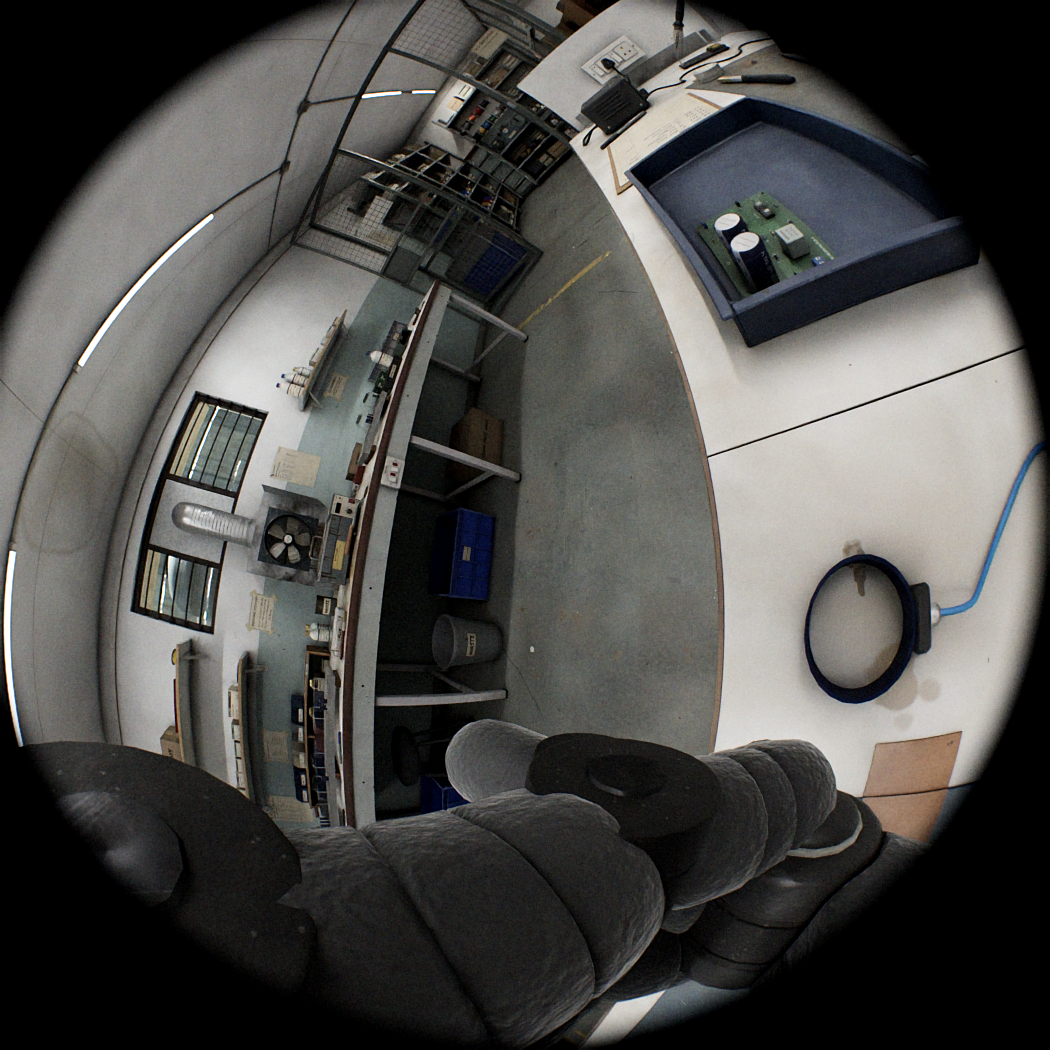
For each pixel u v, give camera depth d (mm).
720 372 162
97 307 325
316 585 1371
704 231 166
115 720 541
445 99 1907
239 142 439
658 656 871
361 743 933
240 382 1464
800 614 102
